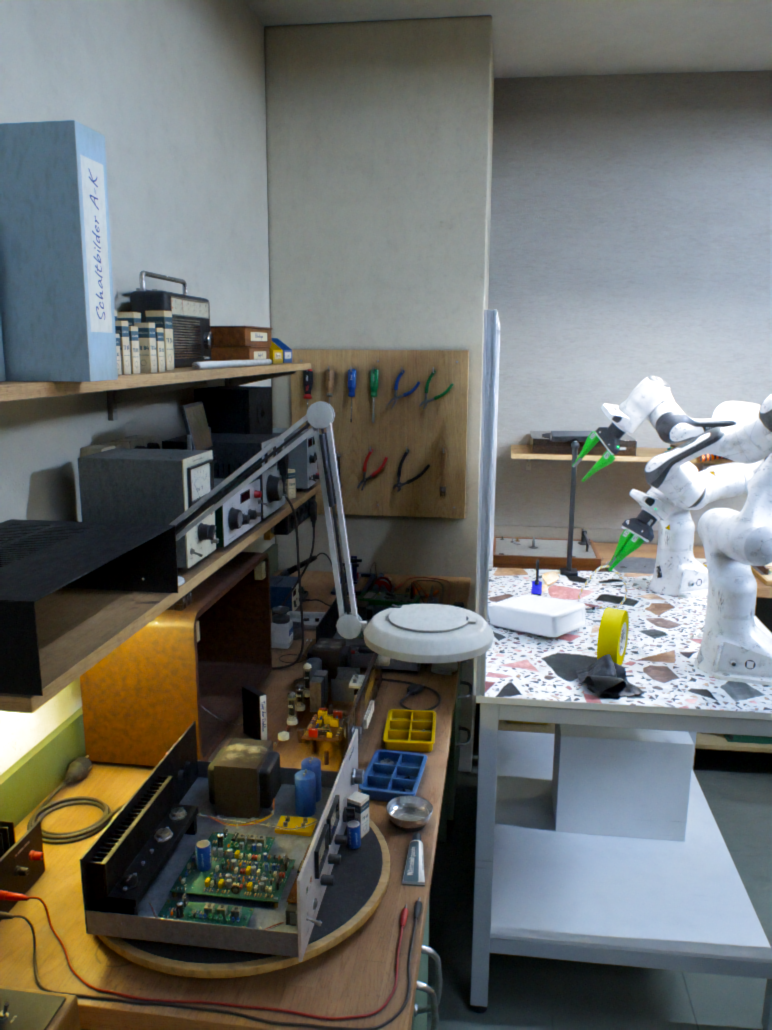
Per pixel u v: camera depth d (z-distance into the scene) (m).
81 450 1.645
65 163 1.015
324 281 2.901
